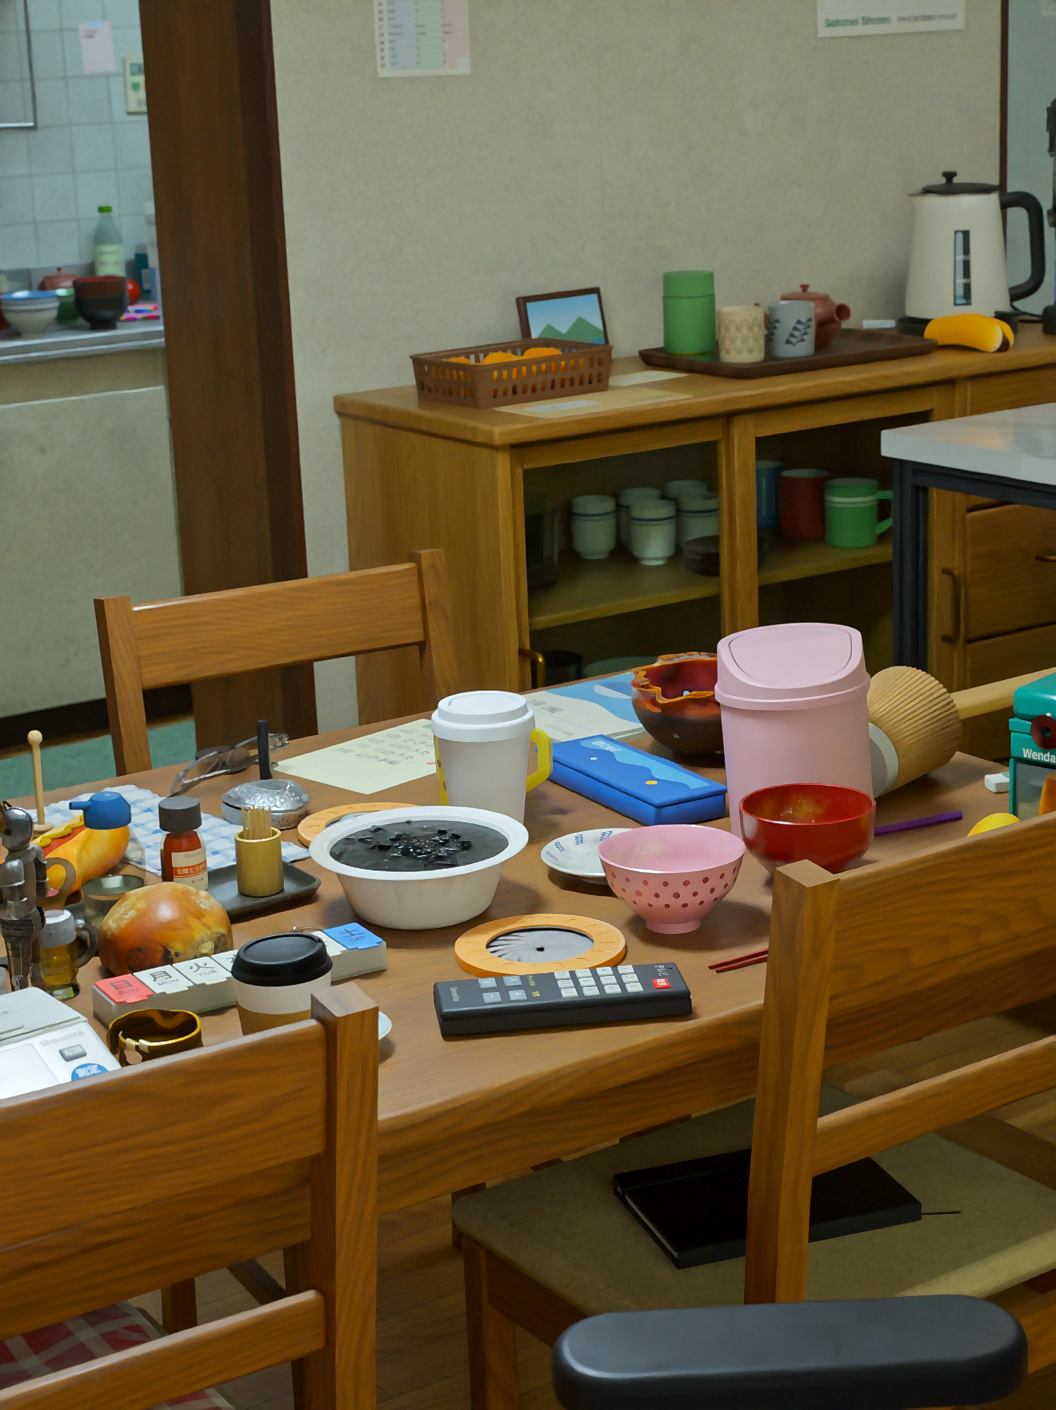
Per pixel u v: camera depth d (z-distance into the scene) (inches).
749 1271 70.74
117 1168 56.78
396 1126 64.77
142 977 72.38
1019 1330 51.97
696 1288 77.04
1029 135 236.34
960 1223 80.44
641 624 150.40
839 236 153.82
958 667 144.17
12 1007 66.78
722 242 149.00
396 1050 68.93
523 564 127.33
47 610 198.27
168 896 74.51
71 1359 71.74
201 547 153.02
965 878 69.51
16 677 197.93
